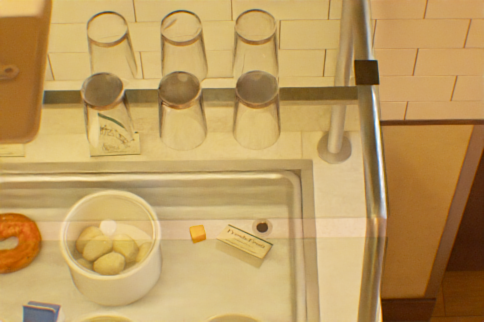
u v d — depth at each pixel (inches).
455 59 76.33
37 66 58.95
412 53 75.77
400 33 73.94
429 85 78.85
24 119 57.61
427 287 105.53
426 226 95.78
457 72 77.57
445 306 111.73
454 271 113.73
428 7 71.76
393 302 107.28
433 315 111.23
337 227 77.85
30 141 55.99
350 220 78.13
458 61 76.52
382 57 76.10
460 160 87.06
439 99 80.25
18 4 60.93
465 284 112.96
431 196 91.59
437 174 88.75
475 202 98.03
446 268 108.56
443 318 111.05
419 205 92.79
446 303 111.89
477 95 79.89
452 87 79.06
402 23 73.08
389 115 81.86
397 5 71.56
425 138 84.43
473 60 76.44
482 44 74.98
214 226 82.19
